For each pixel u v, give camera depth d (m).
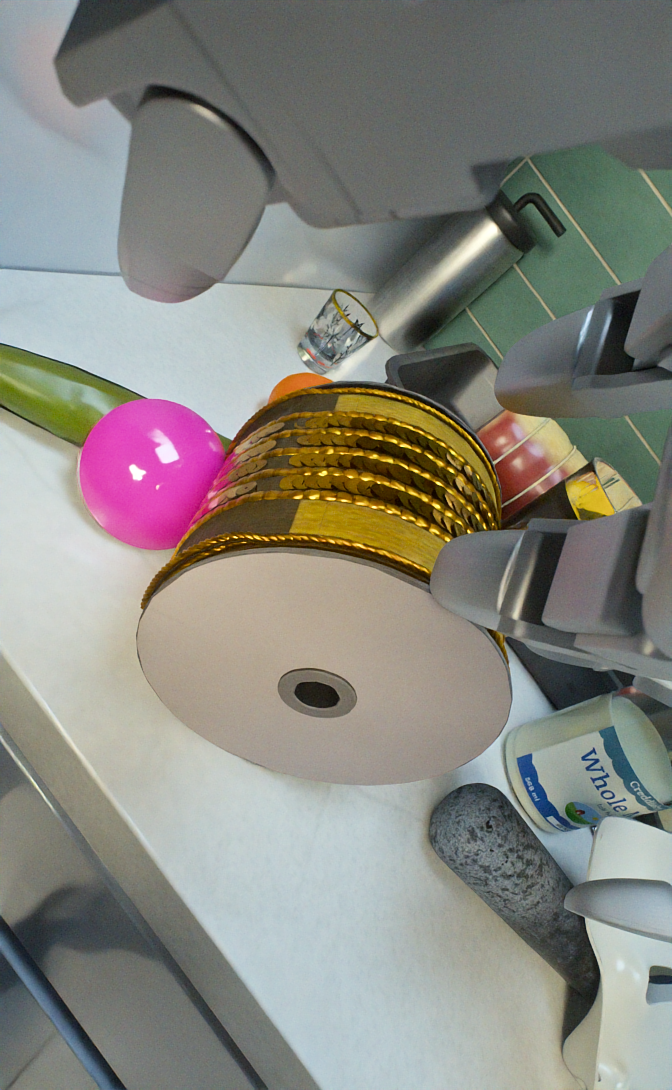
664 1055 0.308
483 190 0.055
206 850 0.230
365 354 0.573
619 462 0.642
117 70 0.051
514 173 0.593
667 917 0.183
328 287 0.592
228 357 0.409
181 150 0.057
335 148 0.051
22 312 0.302
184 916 0.220
